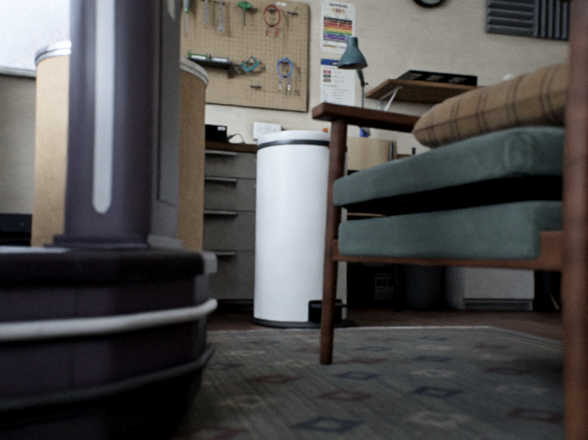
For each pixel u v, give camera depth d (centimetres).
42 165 191.6
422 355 149.5
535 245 75.9
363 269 314.8
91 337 68.6
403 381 118.4
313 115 139.9
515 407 101.7
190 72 201.4
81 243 77.2
